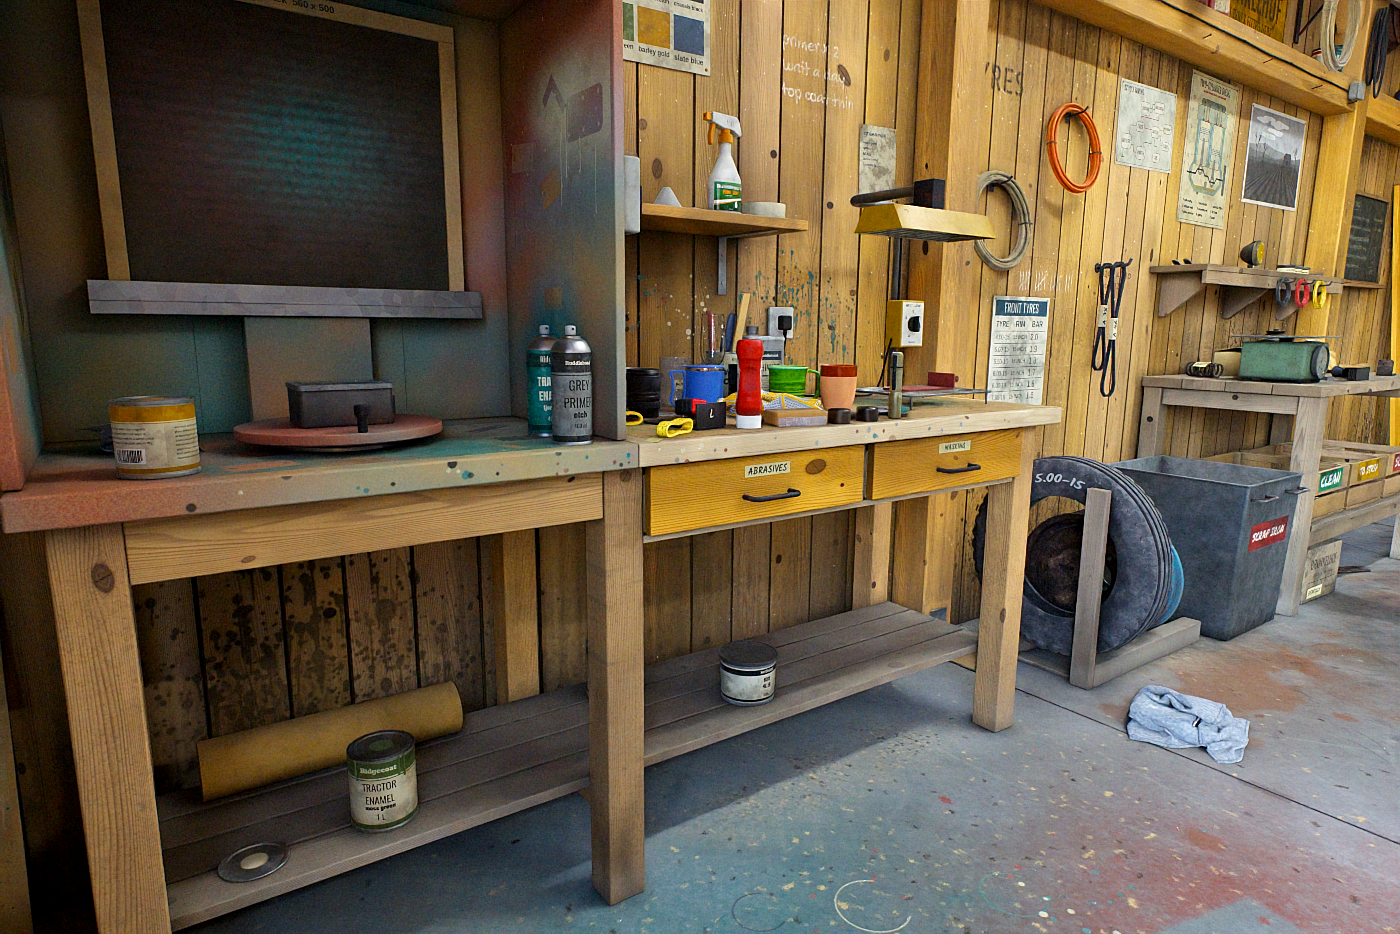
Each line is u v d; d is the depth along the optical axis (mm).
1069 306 3083
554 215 1476
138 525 1007
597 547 1417
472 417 1680
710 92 2043
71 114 1248
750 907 1517
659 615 2194
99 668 1001
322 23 1386
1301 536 3029
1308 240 4212
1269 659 2685
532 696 1867
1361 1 3588
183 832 1359
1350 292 4676
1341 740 2158
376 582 1745
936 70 2386
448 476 1171
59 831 1486
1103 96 3008
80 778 1007
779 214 1966
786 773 1973
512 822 1769
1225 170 3615
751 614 2384
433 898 1533
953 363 2523
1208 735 2113
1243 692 2439
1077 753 2079
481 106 1598
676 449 1392
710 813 1808
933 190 1952
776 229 1957
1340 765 2034
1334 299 4194
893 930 1462
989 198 2722
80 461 1129
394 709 1601
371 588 1741
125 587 1004
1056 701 2368
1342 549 4048
